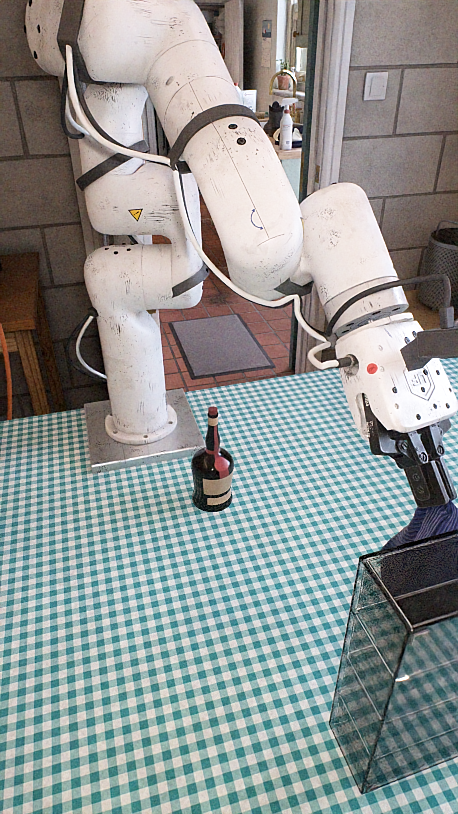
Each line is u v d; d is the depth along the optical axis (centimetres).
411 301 232.0
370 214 51.0
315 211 50.8
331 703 56.6
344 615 65.3
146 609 66.4
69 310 212.0
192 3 54.7
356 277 49.3
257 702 56.8
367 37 187.0
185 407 99.9
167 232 75.7
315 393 106.5
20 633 64.0
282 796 49.7
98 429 94.6
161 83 53.5
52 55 57.4
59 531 77.3
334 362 47.9
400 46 191.2
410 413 47.4
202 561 72.4
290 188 46.6
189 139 49.4
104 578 70.4
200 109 51.6
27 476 87.3
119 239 155.3
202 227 508.4
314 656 61.0
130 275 76.4
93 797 49.9
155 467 88.7
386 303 48.8
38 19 57.3
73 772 51.6
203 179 47.1
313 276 53.0
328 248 50.3
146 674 59.5
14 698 57.6
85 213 192.6
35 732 54.7
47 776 51.4
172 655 61.3
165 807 49.1
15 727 55.1
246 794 49.9
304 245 52.8
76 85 51.7
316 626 64.1
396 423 46.5
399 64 194.3
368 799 49.4
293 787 50.3
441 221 219.2
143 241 121.5
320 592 68.0
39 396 161.9
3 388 222.6
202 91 51.9
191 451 90.2
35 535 76.8
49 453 92.2
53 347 218.5
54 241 196.8
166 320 338.4
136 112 70.3
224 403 104.1
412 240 234.1
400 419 46.6
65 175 186.1
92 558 73.1
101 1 49.5
